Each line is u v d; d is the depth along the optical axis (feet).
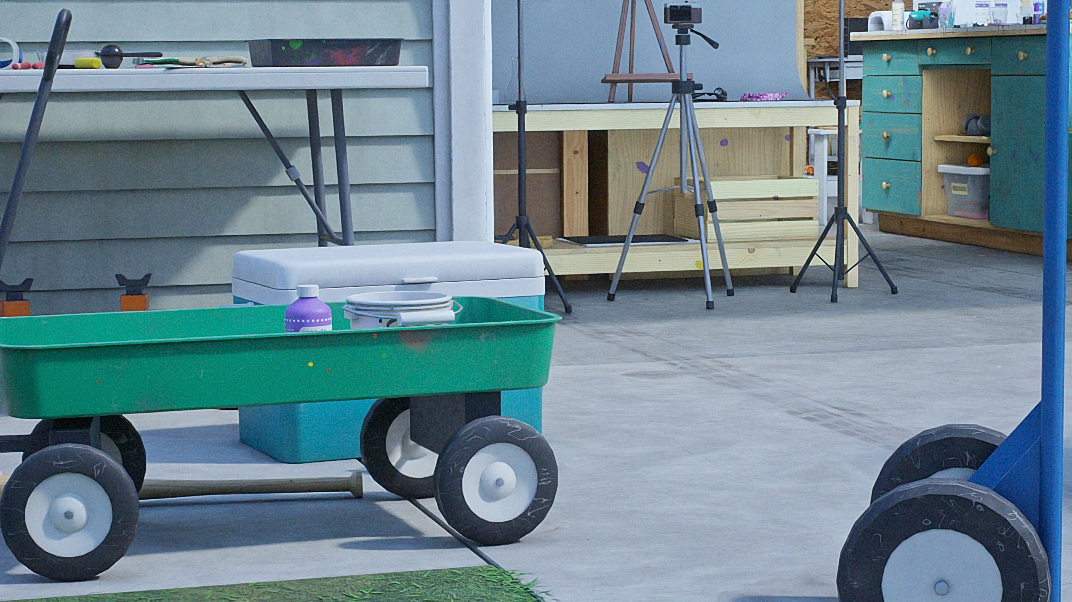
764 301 23.165
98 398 10.720
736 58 25.453
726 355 18.849
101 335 11.956
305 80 15.354
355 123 17.662
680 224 24.984
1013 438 9.795
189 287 17.446
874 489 10.033
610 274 25.636
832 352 18.987
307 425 13.830
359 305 11.696
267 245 17.579
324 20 17.522
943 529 8.604
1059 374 8.605
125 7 17.096
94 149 17.137
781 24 25.582
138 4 17.124
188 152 17.336
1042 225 27.812
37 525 10.634
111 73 14.983
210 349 10.863
